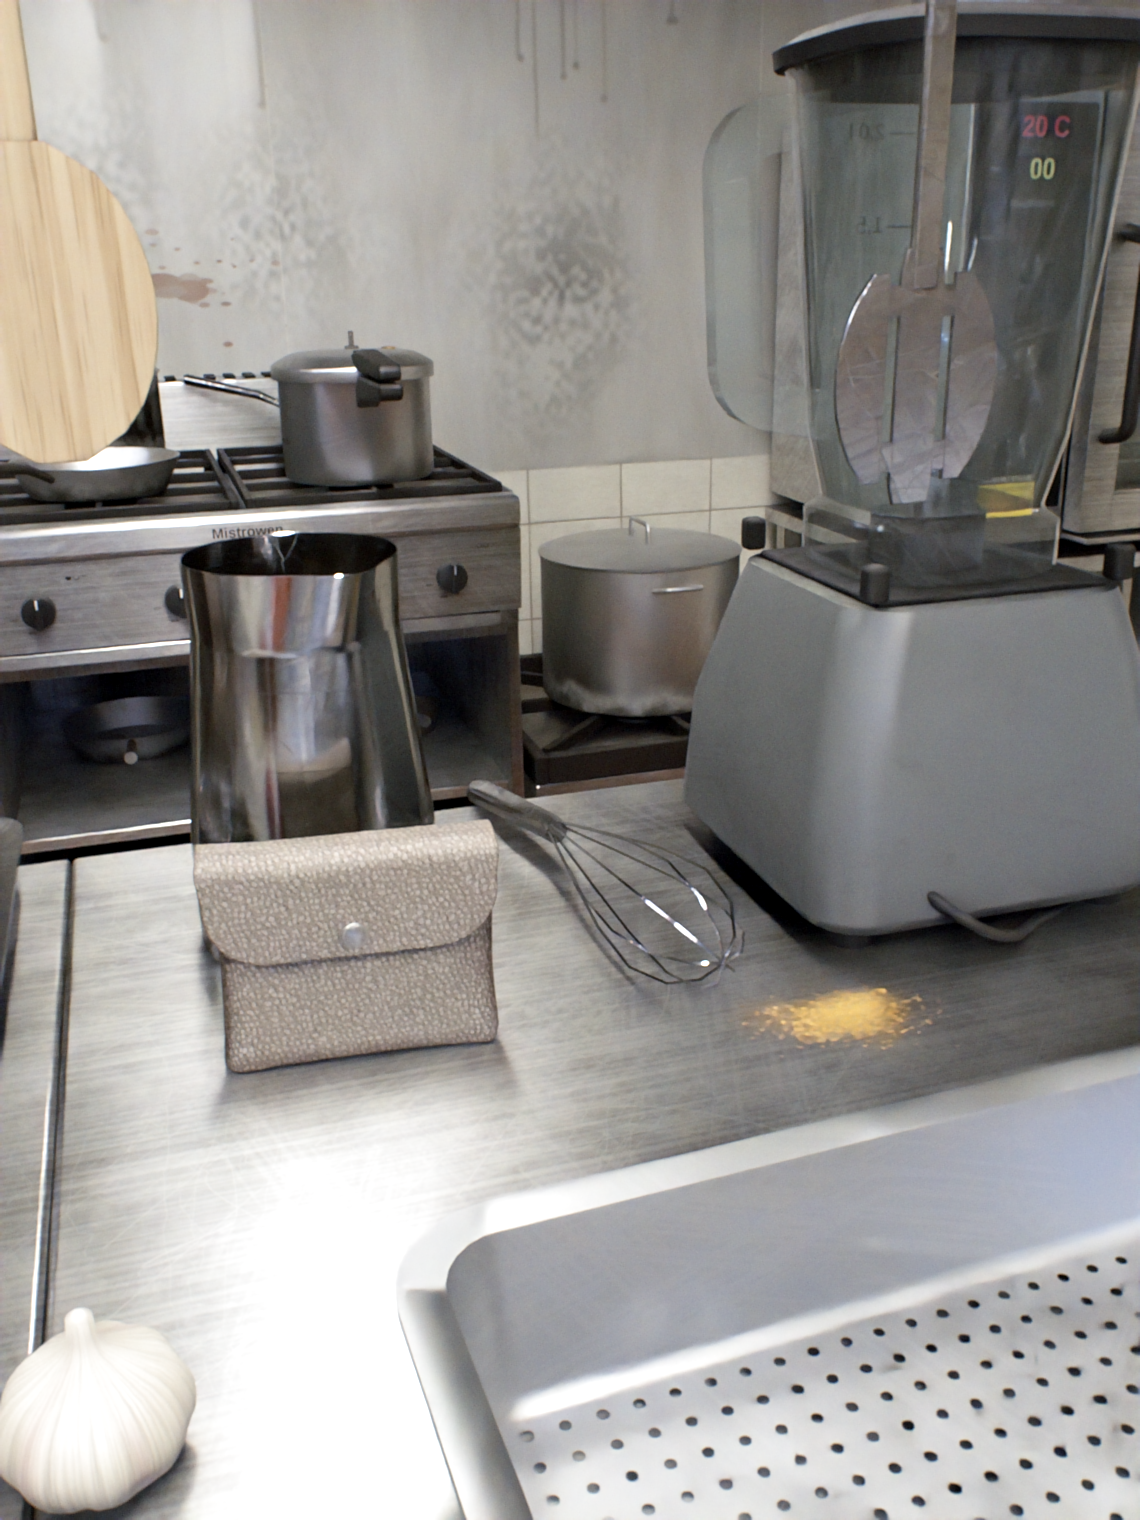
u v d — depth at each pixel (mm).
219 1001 657
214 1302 468
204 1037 627
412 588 2042
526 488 2824
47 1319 463
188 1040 625
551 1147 545
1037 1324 449
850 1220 446
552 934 716
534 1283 411
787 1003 647
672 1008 644
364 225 2564
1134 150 2148
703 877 778
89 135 2381
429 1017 607
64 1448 374
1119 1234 486
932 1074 589
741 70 2679
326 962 587
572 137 2624
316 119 2481
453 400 2719
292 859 567
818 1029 625
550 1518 383
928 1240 459
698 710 800
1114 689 687
